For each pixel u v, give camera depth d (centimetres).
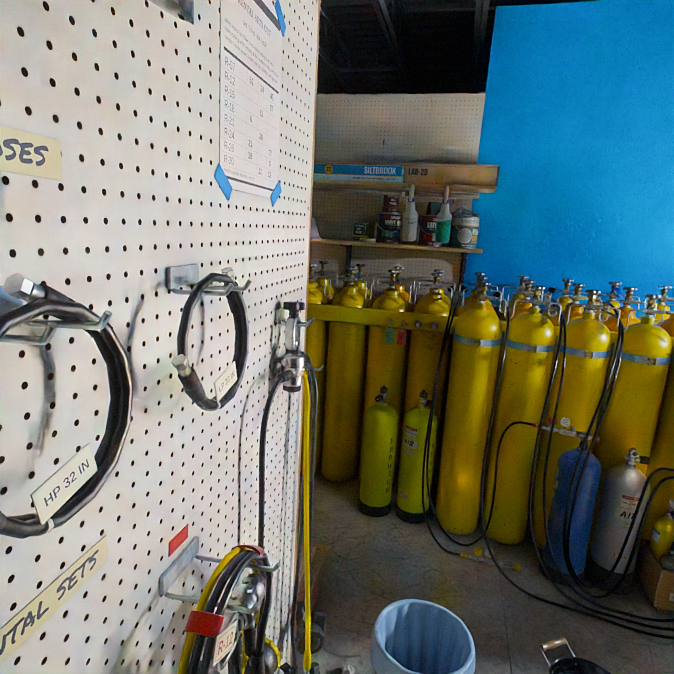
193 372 52.3
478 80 451.0
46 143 38.9
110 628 54.0
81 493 39.0
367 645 200.8
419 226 319.9
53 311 35.0
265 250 84.7
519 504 264.9
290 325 92.1
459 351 258.3
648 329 237.1
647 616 226.8
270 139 81.4
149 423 56.6
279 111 83.9
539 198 312.3
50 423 42.4
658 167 294.5
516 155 310.4
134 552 56.7
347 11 399.2
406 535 272.6
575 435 235.1
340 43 455.9
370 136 328.5
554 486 242.3
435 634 161.3
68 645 48.0
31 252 38.7
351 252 346.8
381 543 264.5
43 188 39.2
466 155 317.1
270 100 79.8
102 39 43.7
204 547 74.2
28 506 41.2
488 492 273.1
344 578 237.0
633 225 303.4
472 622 215.8
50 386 42.0
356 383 311.2
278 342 96.2
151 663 63.3
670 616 227.9
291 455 113.3
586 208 307.3
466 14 393.5
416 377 298.2
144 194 51.3
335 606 219.7
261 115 77.0
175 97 54.9
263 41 75.0
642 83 288.2
